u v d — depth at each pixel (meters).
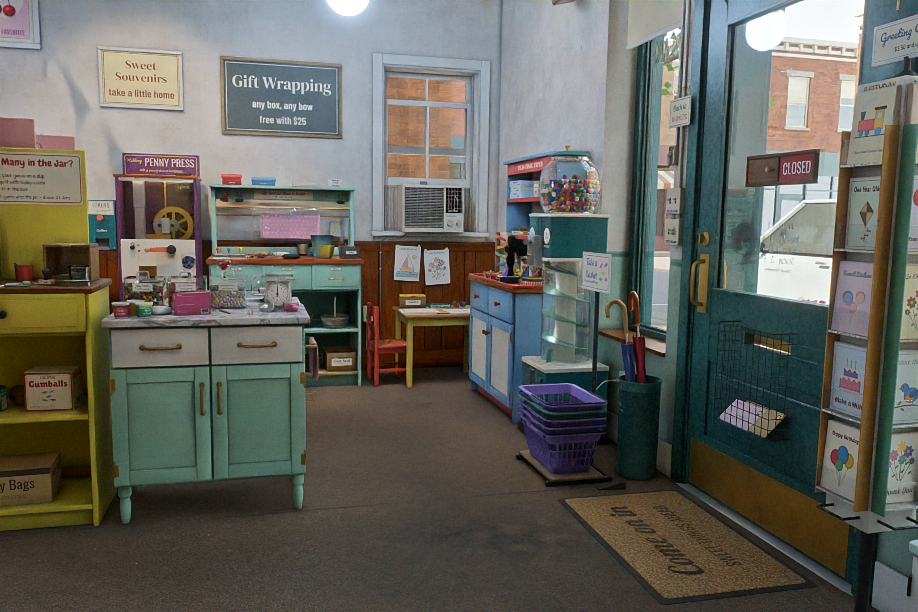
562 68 4.698
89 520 2.885
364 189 5.727
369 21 5.589
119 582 2.434
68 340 3.101
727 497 3.103
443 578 2.495
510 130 5.679
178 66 5.283
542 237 3.921
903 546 2.253
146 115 5.274
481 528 2.903
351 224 5.545
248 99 5.428
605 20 4.112
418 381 5.486
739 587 2.450
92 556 2.615
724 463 3.120
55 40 5.074
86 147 5.200
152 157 5.169
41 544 2.703
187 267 3.325
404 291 5.879
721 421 2.970
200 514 2.995
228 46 5.358
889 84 1.792
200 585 2.423
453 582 2.469
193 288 3.091
